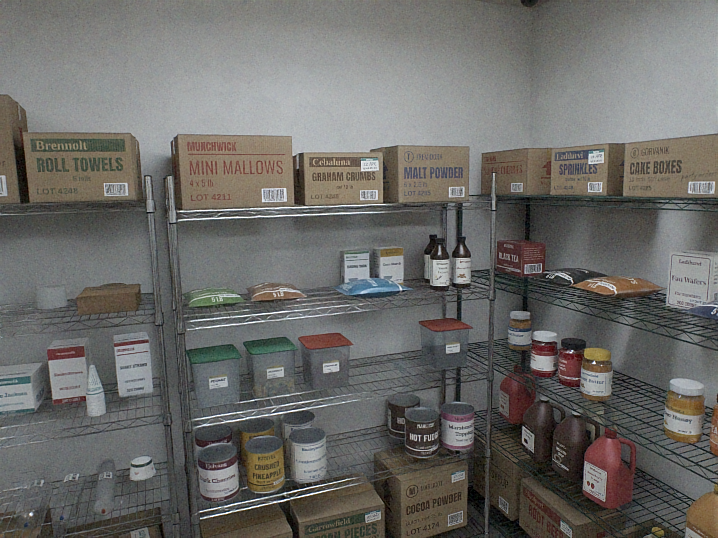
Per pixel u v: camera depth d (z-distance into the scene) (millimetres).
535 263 2659
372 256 2703
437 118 2727
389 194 2351
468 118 2791
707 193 1599
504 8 2778
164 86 2253
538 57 2828
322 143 2531
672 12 2093
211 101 2328
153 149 2272
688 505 2186
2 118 1722
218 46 2307
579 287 2142
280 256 2534
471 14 2716
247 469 2228
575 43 2579
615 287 2038
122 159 1836
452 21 2683
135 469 2085
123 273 2297
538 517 2509
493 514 3026
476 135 2822
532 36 2858
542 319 2956
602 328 2557
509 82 2850
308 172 2140
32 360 2215
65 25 2093
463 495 2643
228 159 1987
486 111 2824
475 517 3003
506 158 2542
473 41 2740
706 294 1839
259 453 2179
